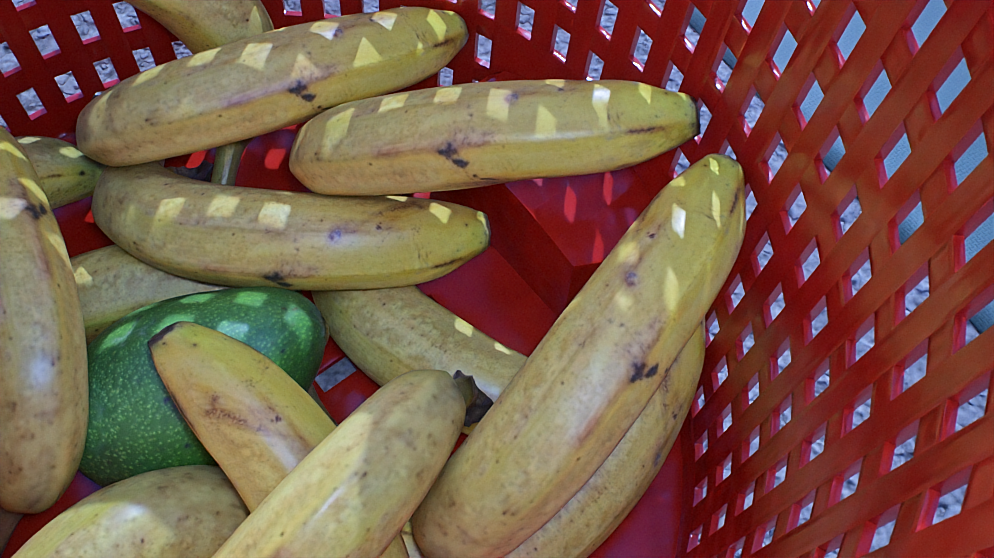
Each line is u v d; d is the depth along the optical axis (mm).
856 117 273
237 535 290
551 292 431
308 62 384
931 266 231
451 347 396
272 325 368
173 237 383
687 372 368
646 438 360
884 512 214
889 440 229
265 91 379
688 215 313
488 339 404
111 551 324
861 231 270
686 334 307
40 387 333
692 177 325
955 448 193
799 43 296
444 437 306
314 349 377
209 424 322
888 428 230
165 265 390
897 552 197
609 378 295
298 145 386
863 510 226
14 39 434
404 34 402
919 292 460
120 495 337
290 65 382
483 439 306
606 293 304
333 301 412
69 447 340
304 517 282
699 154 366
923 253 236
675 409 366
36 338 334
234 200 386
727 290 365
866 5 263
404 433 296
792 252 313
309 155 376
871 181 266
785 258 318
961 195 222
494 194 422
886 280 253
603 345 298
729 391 363
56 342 336
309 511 282
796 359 305
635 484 360
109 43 458
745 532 313
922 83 242
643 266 306
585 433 294
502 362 396
